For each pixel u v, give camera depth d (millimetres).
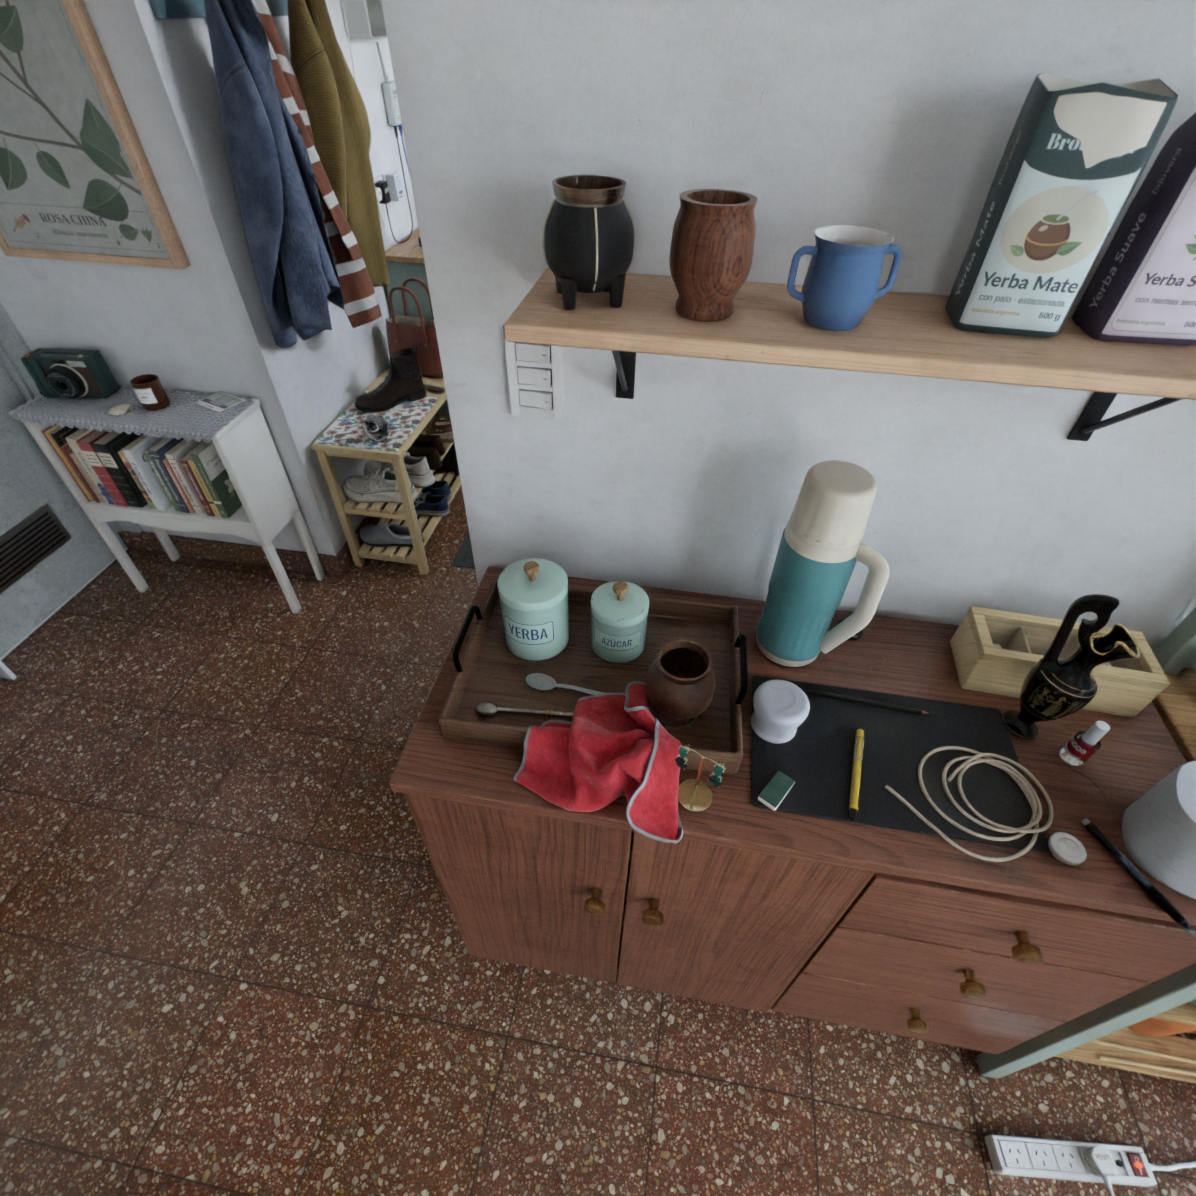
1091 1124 1181
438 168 676
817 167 620
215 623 2078
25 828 1561
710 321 606
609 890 880
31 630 2027
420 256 2191
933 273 666
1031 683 773
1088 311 600
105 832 1557
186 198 1456
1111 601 684
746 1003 1132
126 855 1516
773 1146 1150
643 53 583
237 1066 1222
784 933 882
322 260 1624
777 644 878
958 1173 1128
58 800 1616
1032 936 761
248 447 1778
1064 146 497
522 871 885
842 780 766
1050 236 536
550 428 871
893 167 611
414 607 2149
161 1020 1275
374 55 2042
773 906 826
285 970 1344
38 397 1762
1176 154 512
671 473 888
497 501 974
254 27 1321
